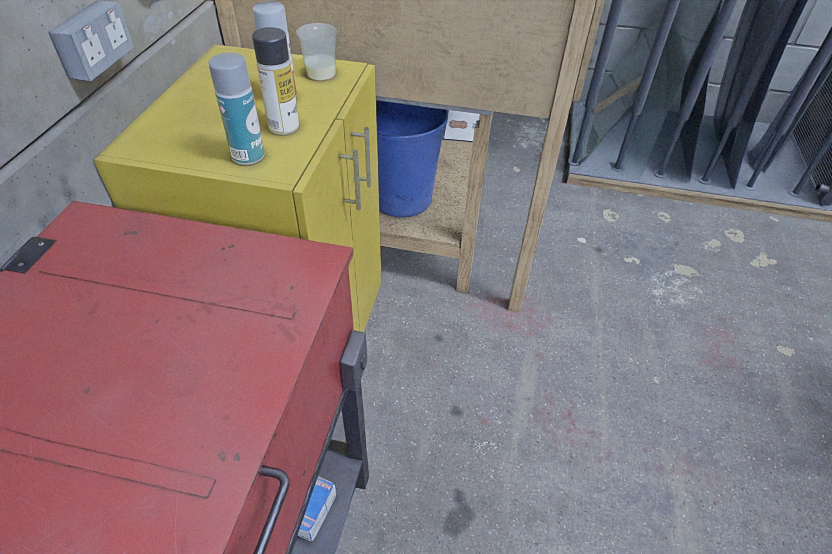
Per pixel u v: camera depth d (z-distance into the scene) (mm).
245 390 775
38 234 1042
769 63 2134
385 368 1885
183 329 845
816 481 1649
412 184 1932
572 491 1613
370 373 1870
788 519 1572
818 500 1611
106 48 1066
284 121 1189
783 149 2712
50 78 1009
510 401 1810
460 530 1532
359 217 1560
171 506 665
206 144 1184
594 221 2424
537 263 2241
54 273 913
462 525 1541
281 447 787
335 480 1433
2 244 969
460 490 1607
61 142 1058
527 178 2623
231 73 997
